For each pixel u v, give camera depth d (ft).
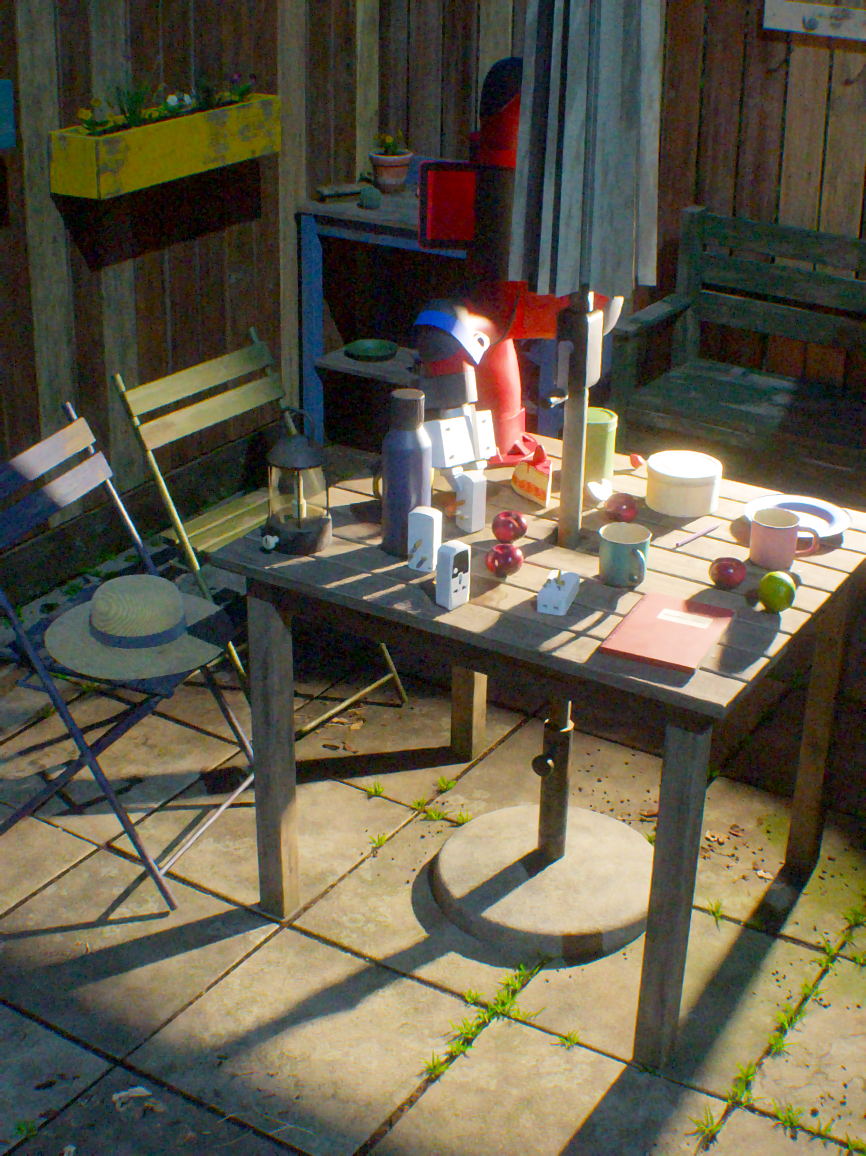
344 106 16.023
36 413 13.494
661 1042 8.846
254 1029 9.192
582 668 8.075
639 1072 8.918
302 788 11.446
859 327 14.379
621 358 14.142
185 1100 8.652
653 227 8.581
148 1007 9.327
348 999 9.453
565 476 9.220
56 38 12.575
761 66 14.287
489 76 9.049
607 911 9.943
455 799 11.367
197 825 11.007
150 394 11.209
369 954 9.830
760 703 12.606
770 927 10.104
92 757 9.875
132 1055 8.955
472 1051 9.070
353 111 16.172
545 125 8.269
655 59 8.203
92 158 12.551
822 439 13.473
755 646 8.262
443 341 9.121
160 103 13.809
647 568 9.068
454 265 16.777
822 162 14.392
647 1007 8.805
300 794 11.378
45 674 9.742
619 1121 8.570
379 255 16.904
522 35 15.409
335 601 8.765
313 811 11.195
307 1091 8.748
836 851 10.842
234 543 9.252
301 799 11.323
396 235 15.281
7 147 11.655
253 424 16.102
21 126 12.521
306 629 13.554
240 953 9.803
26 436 13.461
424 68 16.095
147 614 9.910
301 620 13.709
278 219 15.611
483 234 9.323
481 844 10.524
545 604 8.515
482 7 15.514
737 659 8.137
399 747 11.963
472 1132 8.492
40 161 12.765
